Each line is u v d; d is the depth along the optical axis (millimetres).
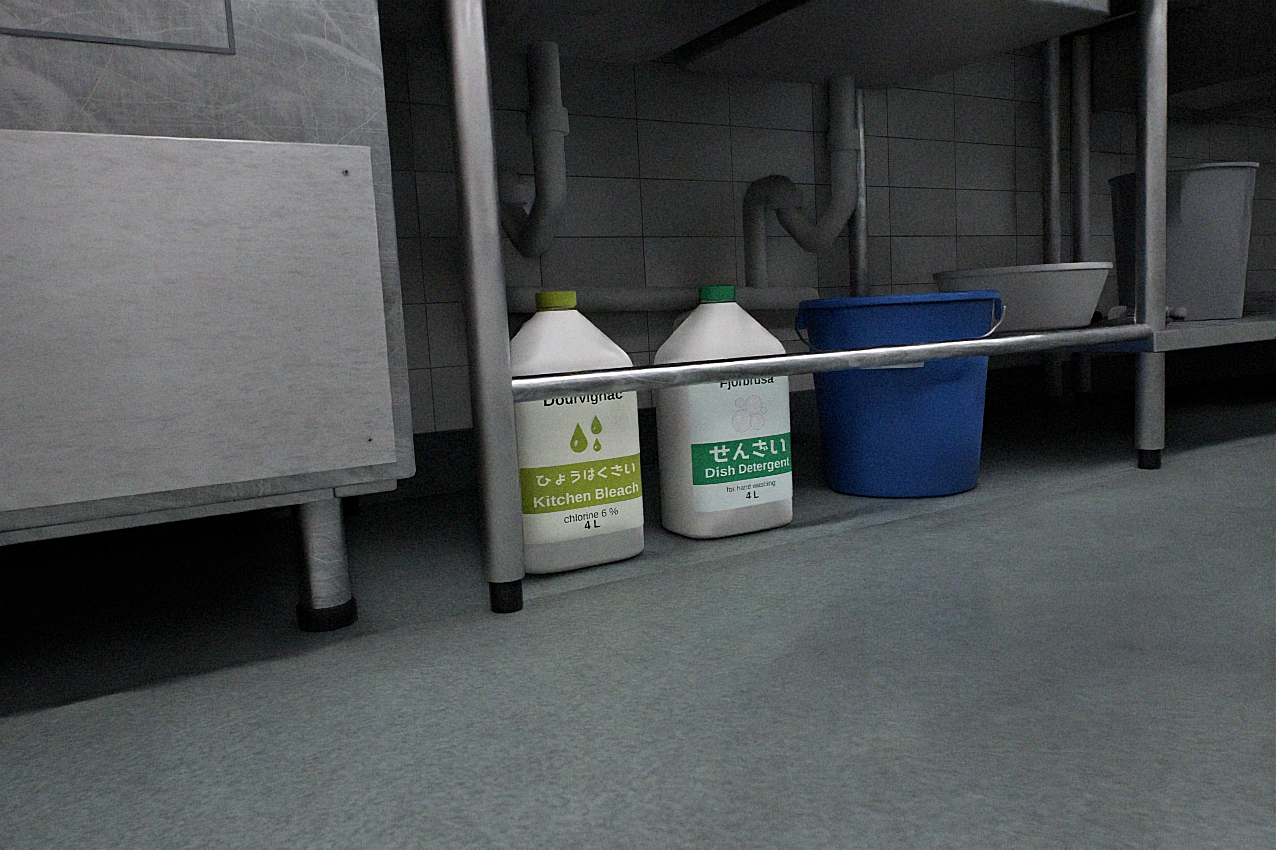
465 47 787
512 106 1497
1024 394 2185
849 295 1893
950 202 2024
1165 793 482
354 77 710
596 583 927
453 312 1470
